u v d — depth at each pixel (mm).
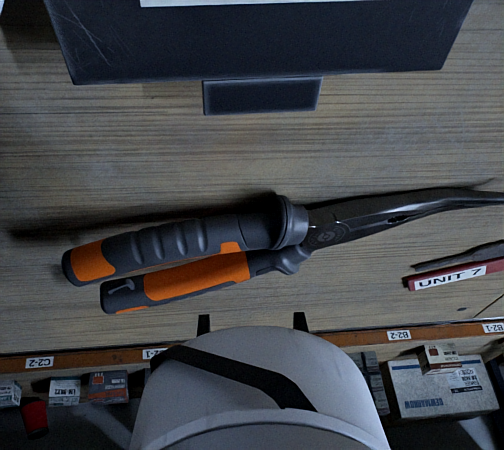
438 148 226
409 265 334
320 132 207
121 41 137
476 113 208
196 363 132
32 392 1719
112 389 1563
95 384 1564
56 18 129
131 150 204
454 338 1716
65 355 1560
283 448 95
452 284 373
